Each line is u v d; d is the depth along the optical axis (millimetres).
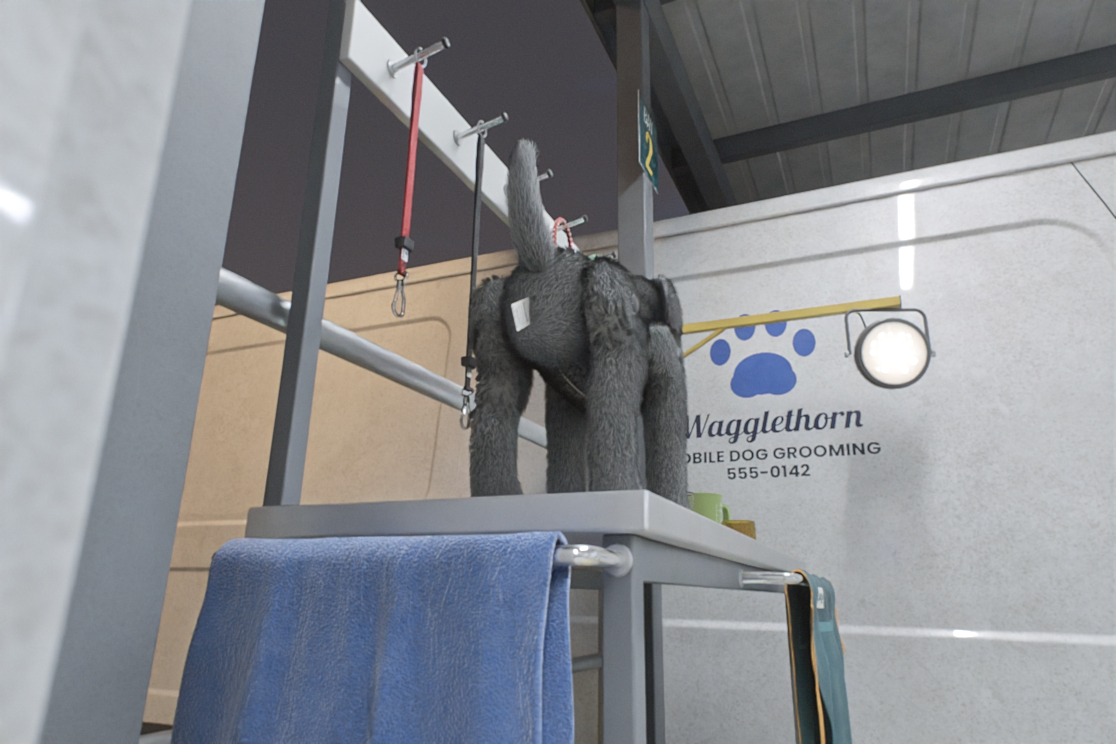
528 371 995
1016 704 1675
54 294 115
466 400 1061
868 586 1872
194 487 2983
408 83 1100
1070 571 1712
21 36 87
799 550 1962
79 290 118
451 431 2552
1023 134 3606
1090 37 2992
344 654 604
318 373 2953
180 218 669
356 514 734
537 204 895
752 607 1971
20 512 107
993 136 3629
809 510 1979
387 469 2615
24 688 105
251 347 3181
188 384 658
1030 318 1940
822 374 2106
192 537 2874
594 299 867
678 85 2854
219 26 737
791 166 3894
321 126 955
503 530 662
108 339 122
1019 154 2127
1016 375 1899
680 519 708
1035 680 1673
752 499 2049
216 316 3334
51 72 90
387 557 618
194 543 2861
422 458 2571
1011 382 1897
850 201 2265
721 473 2112
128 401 604
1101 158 2019
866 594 1868
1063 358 1871
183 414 650
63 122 119
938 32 2971
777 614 1941
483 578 577
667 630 2033
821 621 1250
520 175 891
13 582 105
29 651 106
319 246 905
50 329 114
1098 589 1682
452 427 2557
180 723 655
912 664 1777
